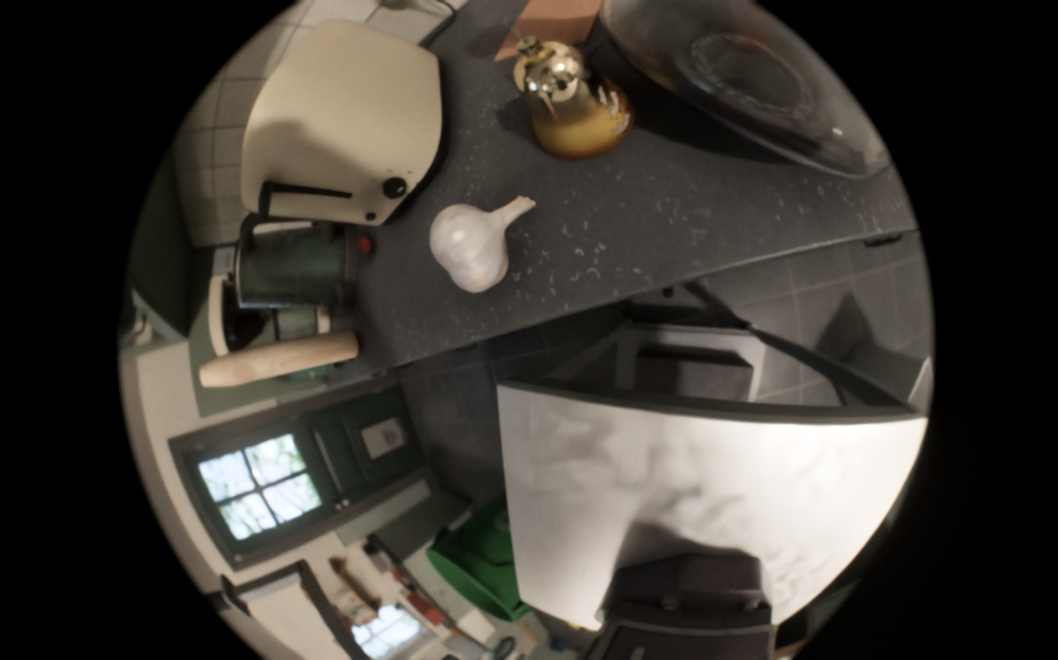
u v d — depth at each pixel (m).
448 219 0.119
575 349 0.381
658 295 0.872
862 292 0.282
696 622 0.078
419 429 2.122
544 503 0.230
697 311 0.794
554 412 0.203
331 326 0.484
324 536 1.090
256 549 0.516
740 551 0.111
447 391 1.725
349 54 0.060
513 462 0.242
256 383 0.442
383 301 0.280
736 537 0.116
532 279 0.157
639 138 0.099
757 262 0.083
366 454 1.685
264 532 0.665
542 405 0.208
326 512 1.205
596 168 0.118
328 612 0.095
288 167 0.089
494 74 0.135
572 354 0.347
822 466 0.071
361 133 0.107
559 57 0.057
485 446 1.604
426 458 2.186
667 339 0.696
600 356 1.055
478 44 0.132
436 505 1.885
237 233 0.349
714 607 0.084
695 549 0.139
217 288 0.207
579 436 0.193
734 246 0.087
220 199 0.195
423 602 1.199
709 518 0.133
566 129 0.099
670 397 0.179
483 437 1.596
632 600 0.135
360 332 0.350
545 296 0.154
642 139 0.099
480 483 1.745
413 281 0.233
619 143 0.106
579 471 0.199
